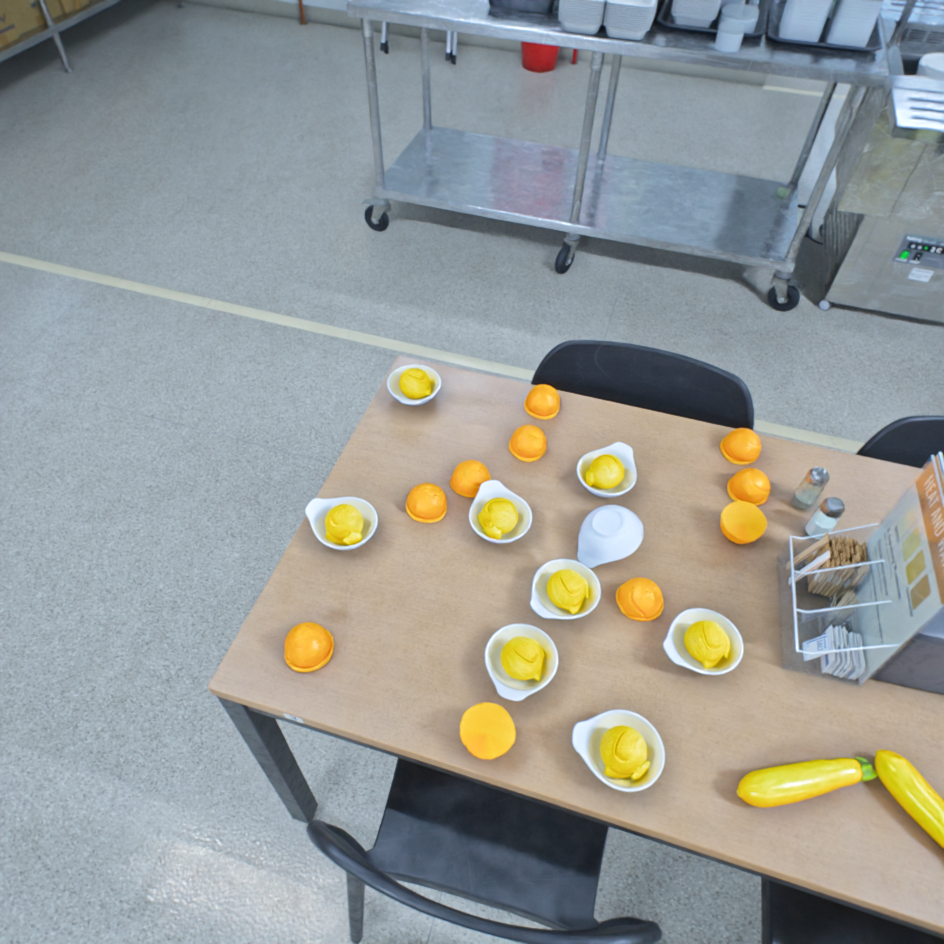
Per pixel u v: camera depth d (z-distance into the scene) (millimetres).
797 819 960
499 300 2911
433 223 3278
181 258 3045
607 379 1564
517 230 3257
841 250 2785
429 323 2802
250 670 1077
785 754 1015
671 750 1014
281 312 2824
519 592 1175
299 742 1734
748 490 1288
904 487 1344
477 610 1152
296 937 1479
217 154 3647
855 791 986
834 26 2291
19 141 3669
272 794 1656
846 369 2680
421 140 3331
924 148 2350
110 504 2188
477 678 1077
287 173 3542
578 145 3813
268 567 2054
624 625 1141
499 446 1387
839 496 1326
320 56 4505
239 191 3417
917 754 1021
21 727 1745
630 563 1218
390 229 3236
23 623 1924
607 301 2923
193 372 2584
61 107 3934
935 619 992
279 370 2603
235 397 2505
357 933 1422
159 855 1571
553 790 975
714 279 3040
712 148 3822
